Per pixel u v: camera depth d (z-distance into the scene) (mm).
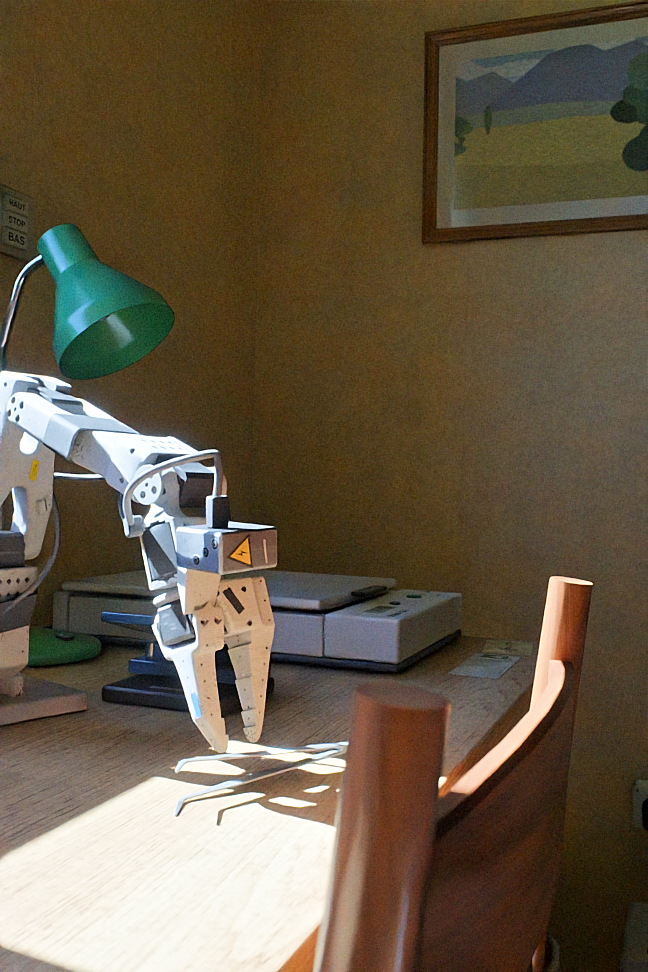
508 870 324
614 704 1579
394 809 235
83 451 633
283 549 1796
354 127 1752
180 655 585
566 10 1617
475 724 769
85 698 777
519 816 332
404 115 1718
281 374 1800
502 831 315
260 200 1819
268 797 579
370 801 236
